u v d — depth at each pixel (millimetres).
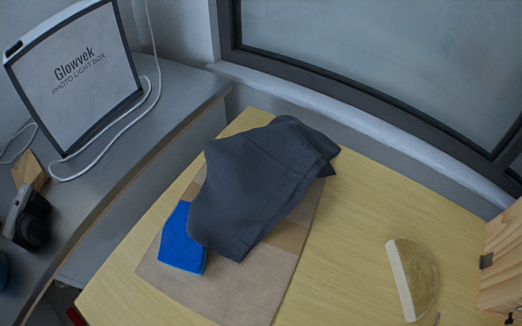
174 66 566
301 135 391
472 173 423
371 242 330
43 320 322
